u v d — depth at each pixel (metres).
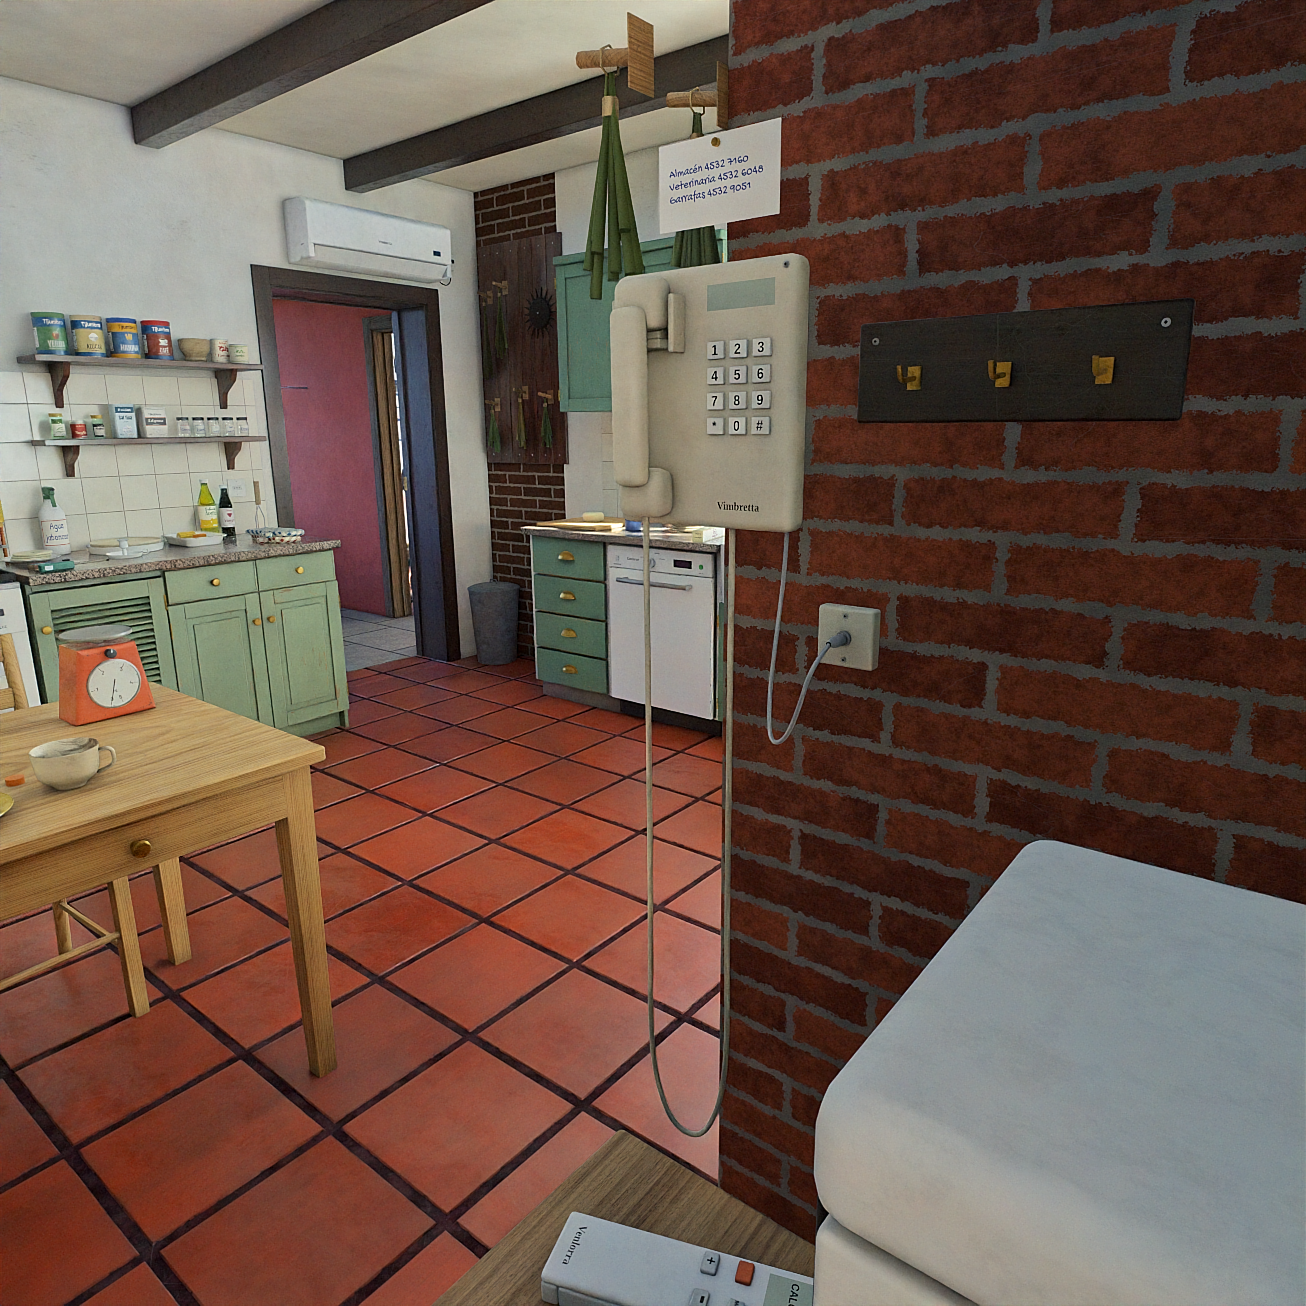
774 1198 1.407
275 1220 1.593
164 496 3.983
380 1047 2.042
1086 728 0.978
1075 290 0.903
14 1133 1.794
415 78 3.409
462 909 2.634
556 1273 0.500
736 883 1.332
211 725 1.934
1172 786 0.935
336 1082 1.933
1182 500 0.880
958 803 1.088
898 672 1.104
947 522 1.030
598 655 4.333
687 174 0.813
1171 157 0.832
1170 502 0.887
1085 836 1.001
